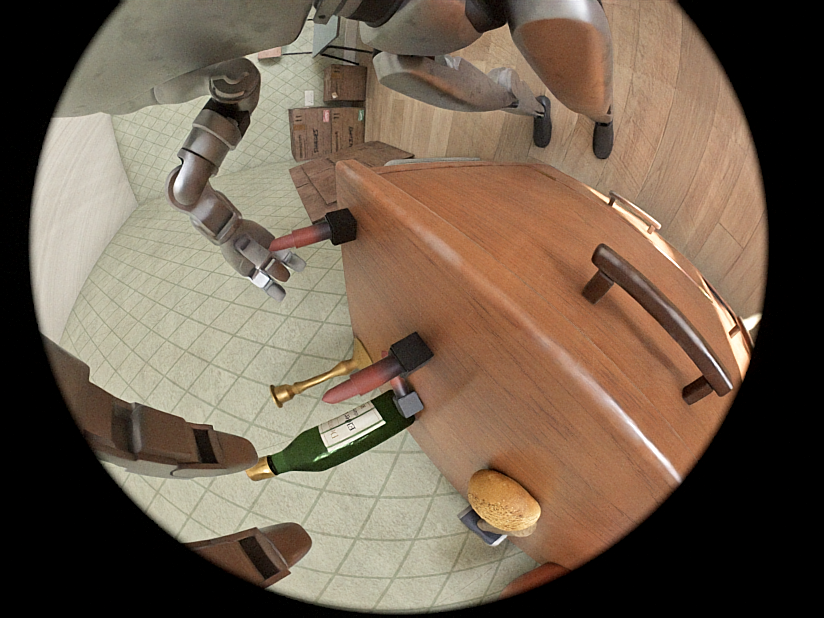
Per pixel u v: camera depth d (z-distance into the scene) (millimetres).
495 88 328
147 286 454
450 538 128
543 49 99
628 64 219
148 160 851
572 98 151
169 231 740
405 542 125
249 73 146
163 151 925
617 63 249
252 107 191
